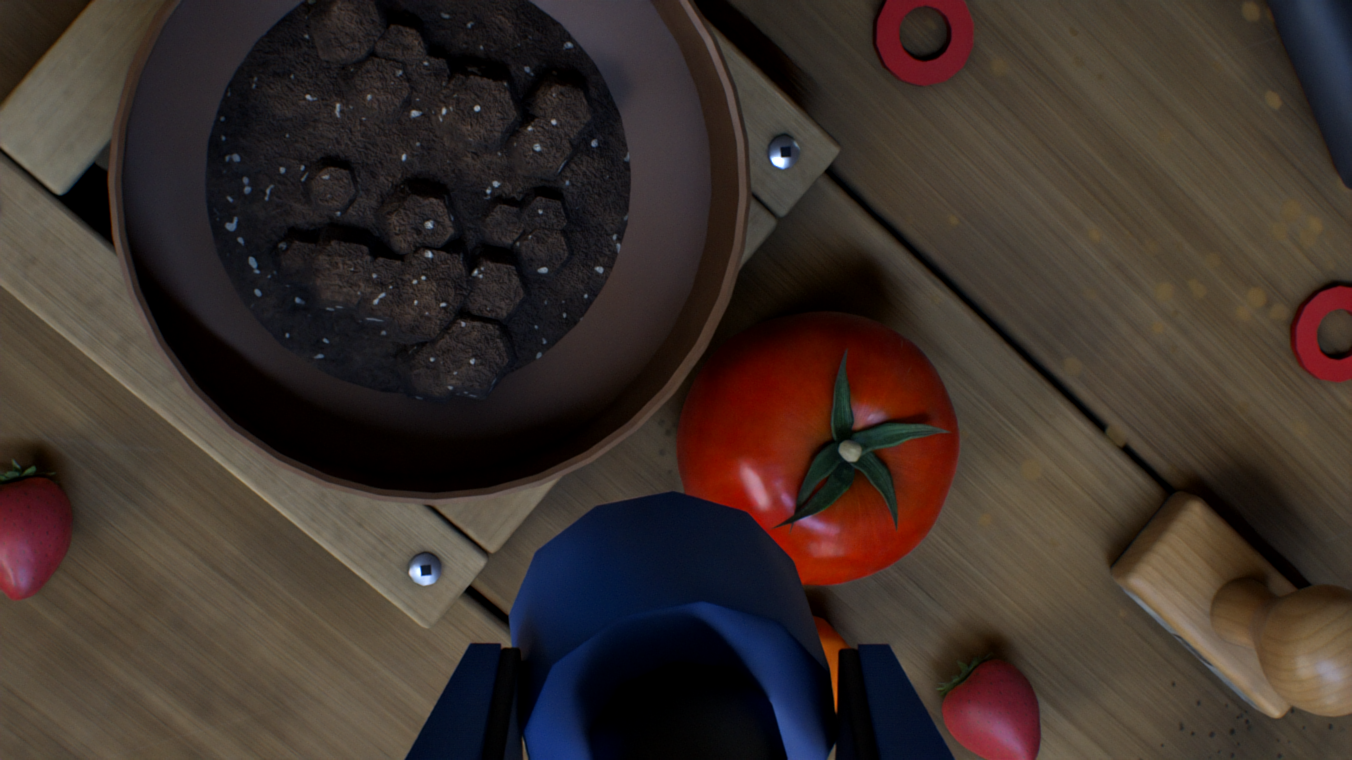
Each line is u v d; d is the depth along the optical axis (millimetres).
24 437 515
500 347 446
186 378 417
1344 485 594
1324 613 518
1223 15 569
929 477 513
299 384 448
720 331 549
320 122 440
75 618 523
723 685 211
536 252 448
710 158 458
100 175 511
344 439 450
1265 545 590
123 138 410
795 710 218
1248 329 581
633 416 439
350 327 447
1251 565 571
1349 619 517
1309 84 563
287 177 440
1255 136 575
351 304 440
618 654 213
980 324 565
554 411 459
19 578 495
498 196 449
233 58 438
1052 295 568
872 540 510
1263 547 590
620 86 456
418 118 444
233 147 439
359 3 433
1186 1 566
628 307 461
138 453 521
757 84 513
